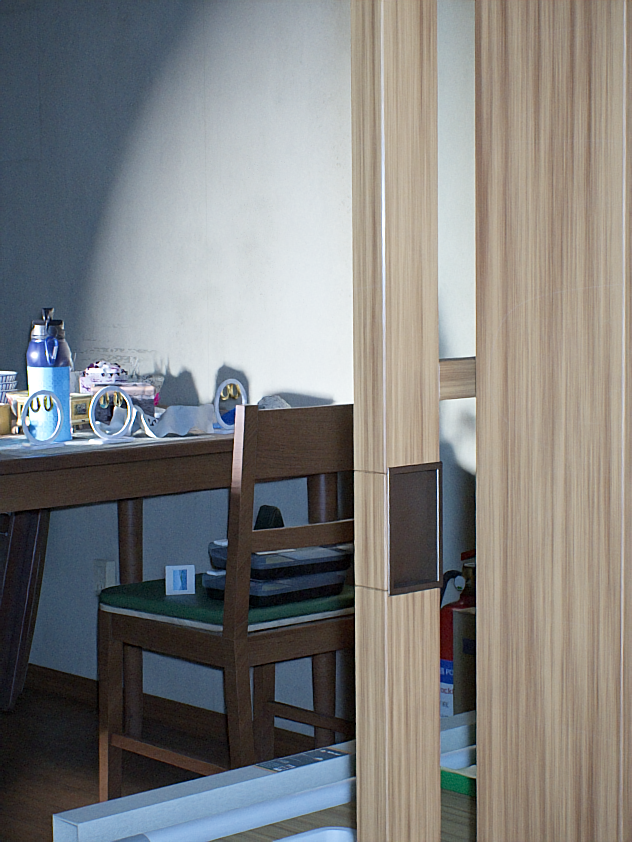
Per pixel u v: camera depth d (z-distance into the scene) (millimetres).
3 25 4607
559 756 1250
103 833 1731
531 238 1238
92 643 4511
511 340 1256
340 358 3835
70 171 4450
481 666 1295
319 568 3370
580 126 1203
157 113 4204
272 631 3281
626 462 1198
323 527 3280
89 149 4392
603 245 1196
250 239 4008
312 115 3847
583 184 1204
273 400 3599
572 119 1207
